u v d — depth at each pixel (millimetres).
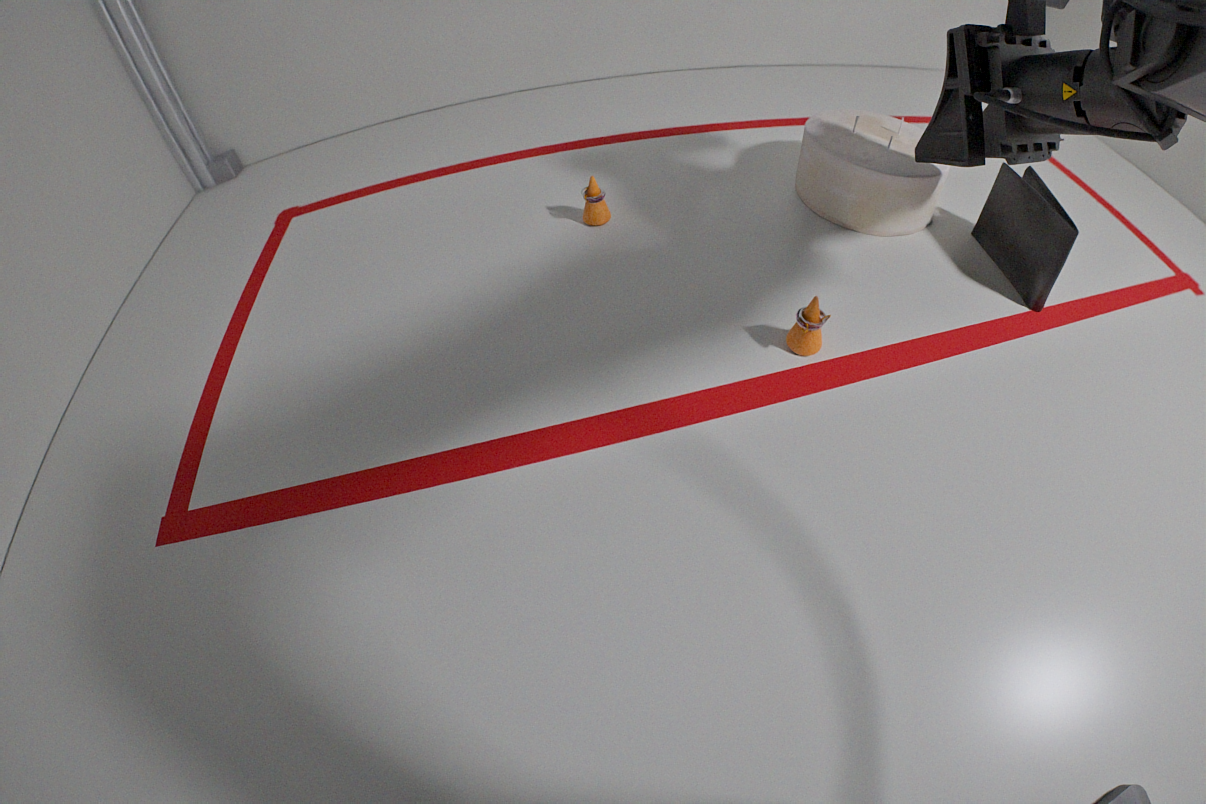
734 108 638
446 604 258
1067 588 253
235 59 505
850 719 222
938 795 194
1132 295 422
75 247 361
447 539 282
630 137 580
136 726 190
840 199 446
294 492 297
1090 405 337
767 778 206
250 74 530
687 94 670
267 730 205
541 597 263
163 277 459
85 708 189
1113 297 418
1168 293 428
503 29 616
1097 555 264
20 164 280
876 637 247
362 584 262
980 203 508
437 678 233
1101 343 378
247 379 358
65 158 338
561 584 268
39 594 227
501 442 323
